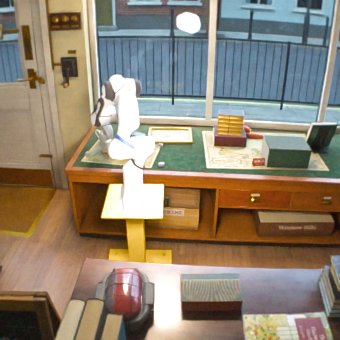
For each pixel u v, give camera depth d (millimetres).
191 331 1185
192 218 2654
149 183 2429
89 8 2606
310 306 1262
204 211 2908
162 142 2731
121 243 2708
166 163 2480
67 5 2500
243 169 2416
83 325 921
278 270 1429
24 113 2994
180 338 1161
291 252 2614
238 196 2426
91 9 2610
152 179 2412
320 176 2344
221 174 2363
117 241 2727
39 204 3115
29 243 2679
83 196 2769
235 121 2638
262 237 2630
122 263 1468
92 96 2946
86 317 944
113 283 1246
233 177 2331
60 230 2824
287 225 2580
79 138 3058
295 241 2587
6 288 2278
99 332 933
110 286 1243
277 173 2374
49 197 3212
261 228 2598
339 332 1153
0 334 1230
